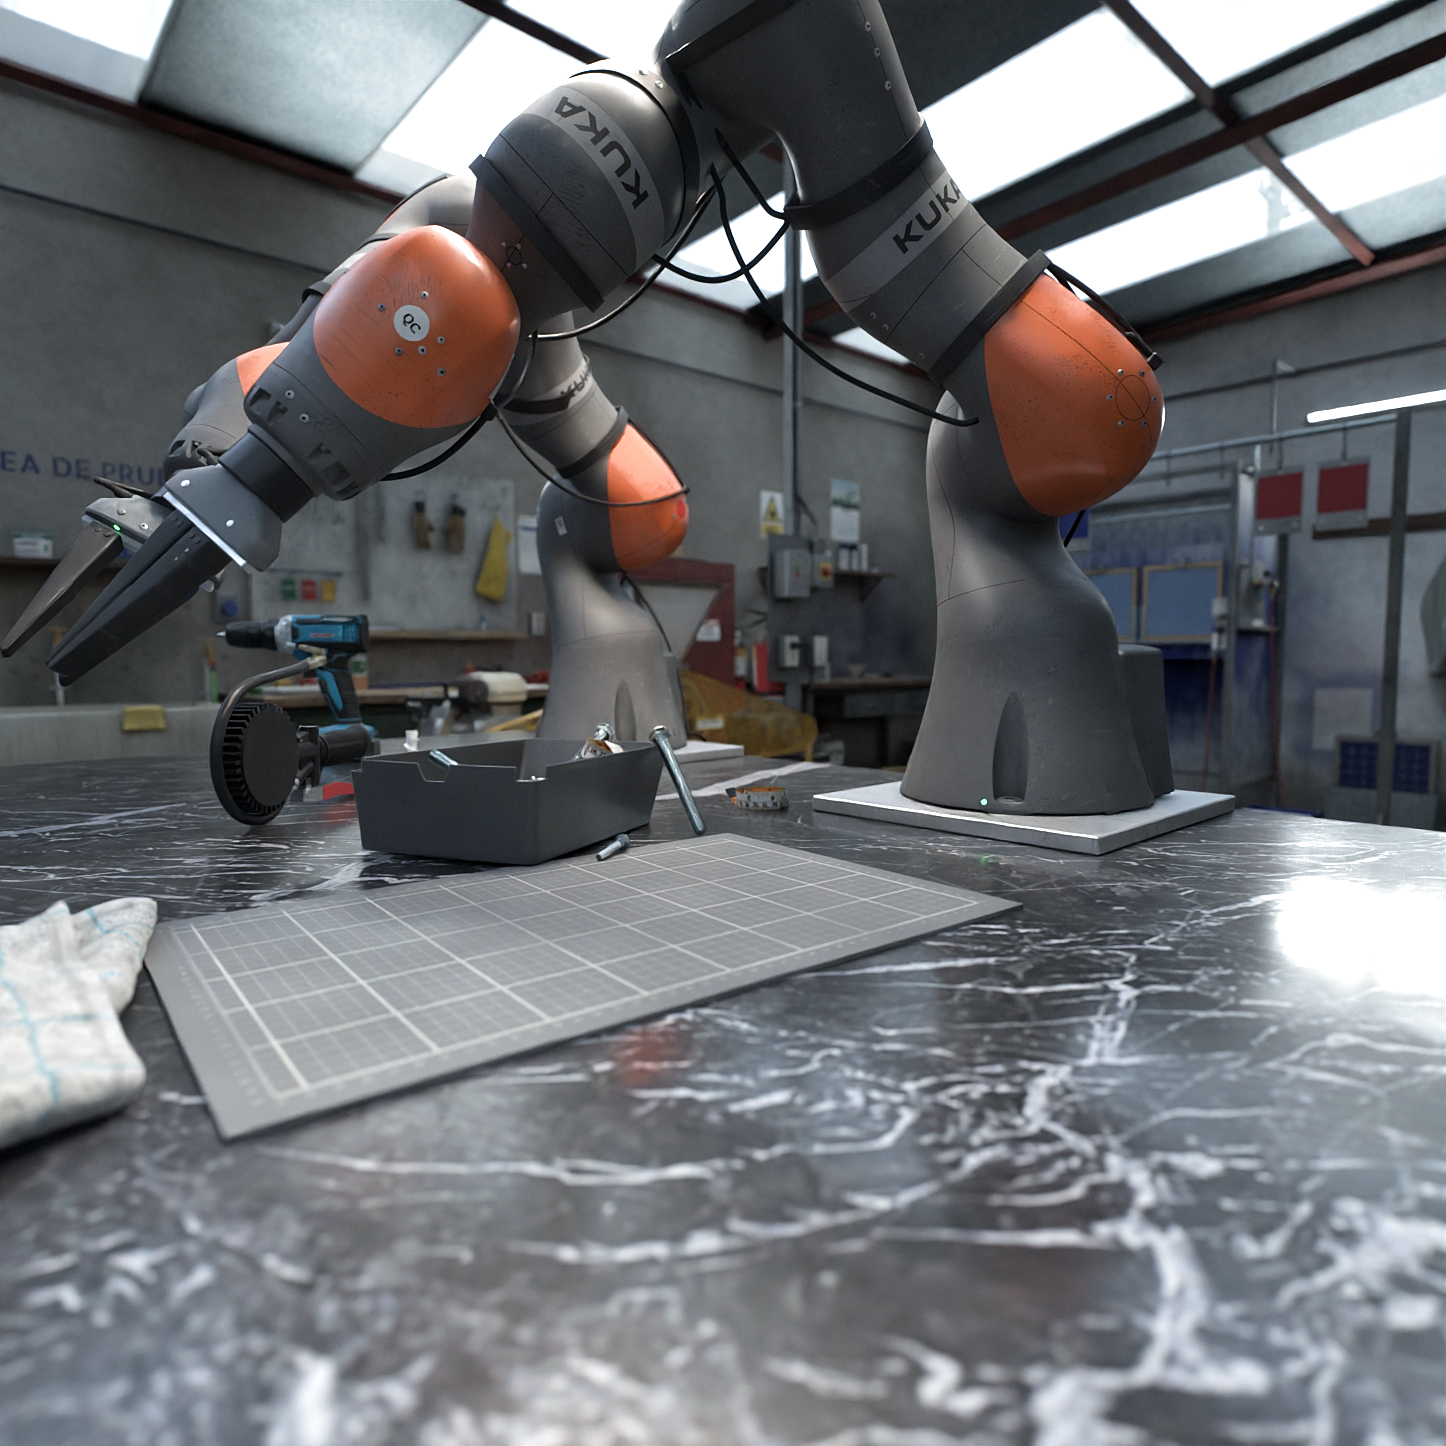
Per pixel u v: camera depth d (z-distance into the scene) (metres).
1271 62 3.613
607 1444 0.189
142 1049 0.381
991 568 0.881
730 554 5.908
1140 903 0.590
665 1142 0.306
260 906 0.598
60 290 3.521
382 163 4.304
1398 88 3.816
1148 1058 0.366
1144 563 6.289
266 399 0.635
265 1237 0.257
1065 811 0.813
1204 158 4.009
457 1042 0.378
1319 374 5.657
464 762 0.875
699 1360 0.211
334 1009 0.415
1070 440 0.794
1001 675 0.848
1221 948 0.500
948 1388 0.203
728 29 0.699
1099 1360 0.211
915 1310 0.227
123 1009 0.399
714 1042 0.384
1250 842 0.774
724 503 5.849
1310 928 0.535
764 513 6.088
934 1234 0.256
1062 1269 0.242
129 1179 0.286
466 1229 0.260
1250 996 0.431
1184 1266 0.242
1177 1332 0.219
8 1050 0.330
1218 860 0.709
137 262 3.682
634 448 1.311
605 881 0.644
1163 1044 0.379
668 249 5.005
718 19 0.703
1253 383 5.928
